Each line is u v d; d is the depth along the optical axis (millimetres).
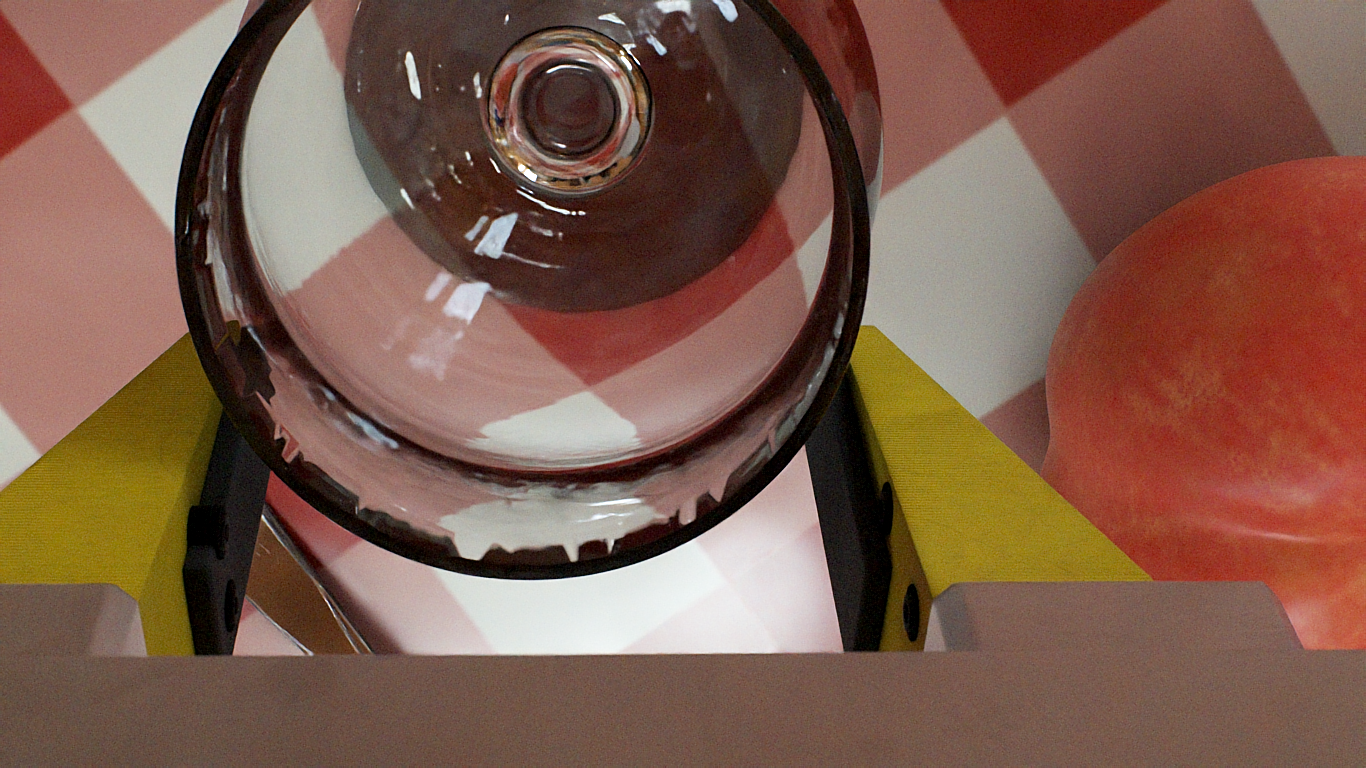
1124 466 225
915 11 265
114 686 85
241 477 138
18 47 261
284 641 289
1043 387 282
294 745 83
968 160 271
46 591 105
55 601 104
